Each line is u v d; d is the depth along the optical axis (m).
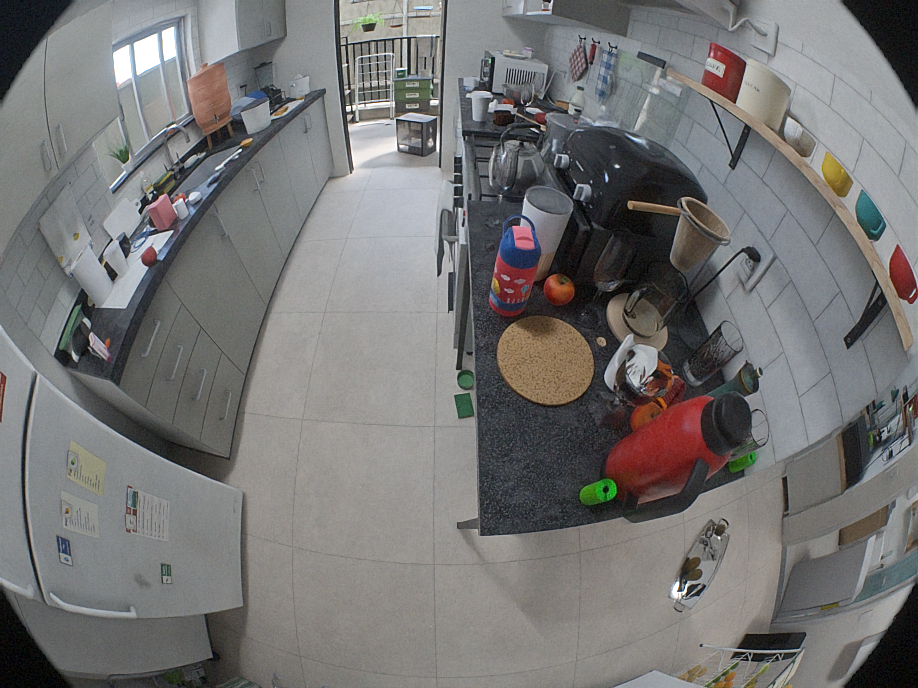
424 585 1.048
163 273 0.727
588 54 0.962
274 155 1.389
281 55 1.359
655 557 1.074
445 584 1.055
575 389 0.541
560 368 0.561
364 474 1.290
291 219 1.785
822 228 0.225
